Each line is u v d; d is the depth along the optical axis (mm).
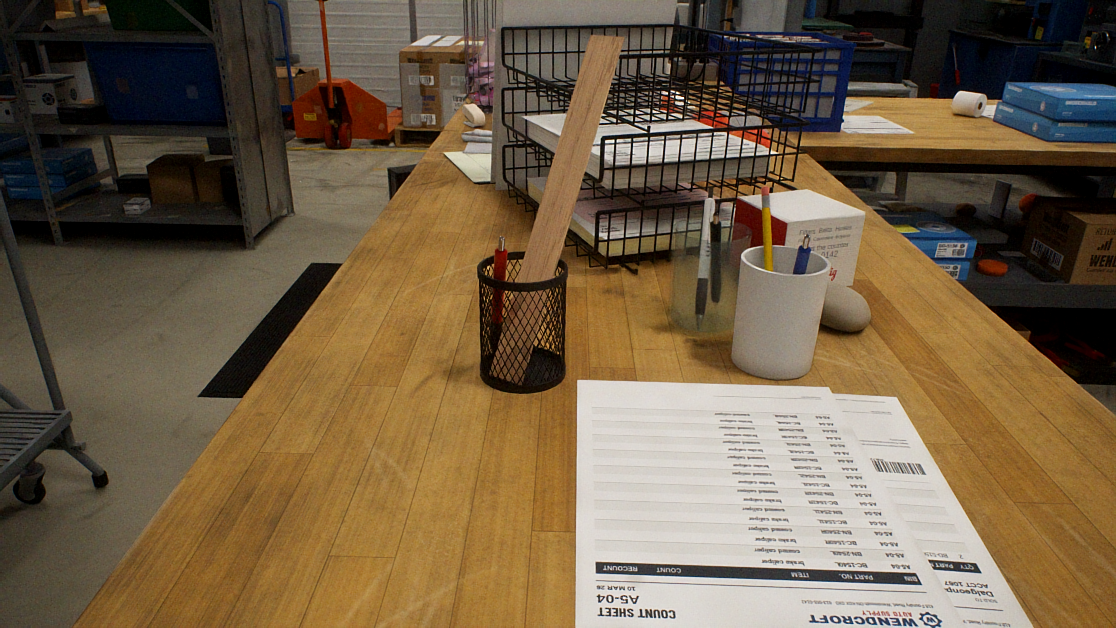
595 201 1060
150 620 433
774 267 718
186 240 3849
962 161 2301
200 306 3139
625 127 1062
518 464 571
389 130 5887
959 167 2359
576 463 573
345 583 461
